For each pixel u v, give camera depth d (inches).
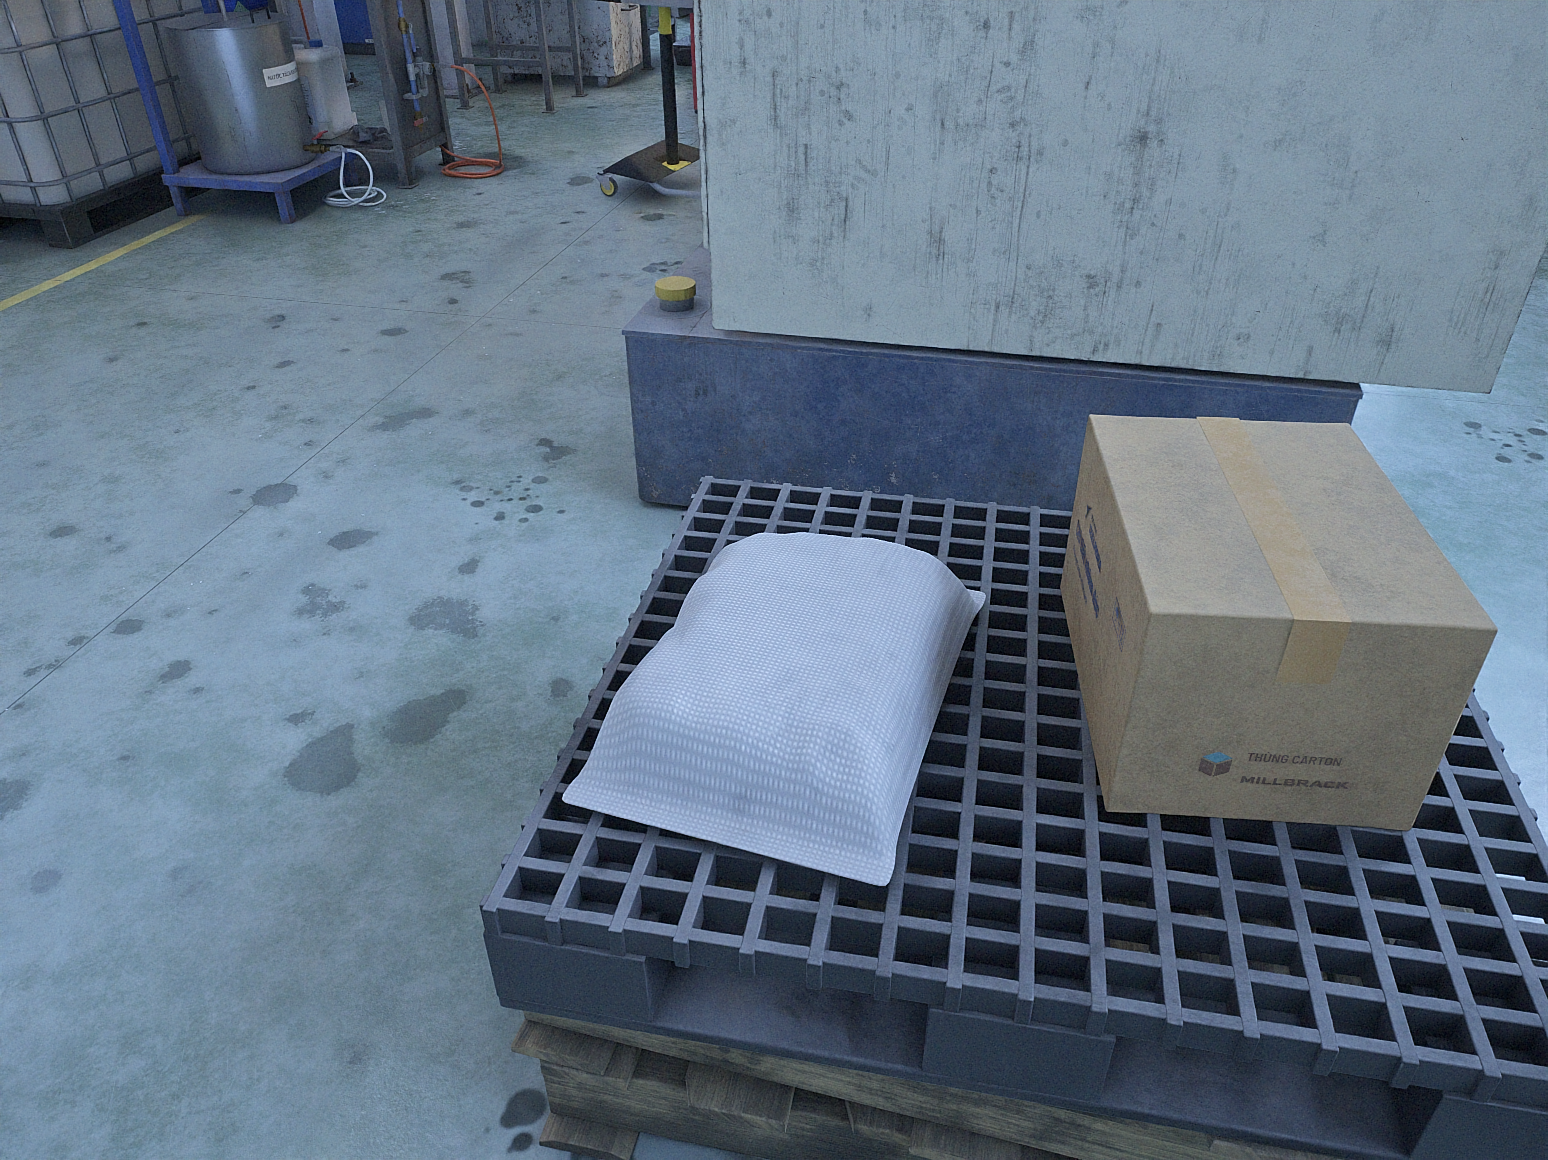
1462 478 102.81
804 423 90.85
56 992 58.86
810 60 75.74
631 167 176.38
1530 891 41.49
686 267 102.32
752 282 85.32
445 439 110.71
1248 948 40.32
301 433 112.01
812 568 50.91
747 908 41.48
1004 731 49.99
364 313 138.93
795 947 39.63
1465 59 67.20
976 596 56.08
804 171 79.87
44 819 69.04
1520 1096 35.91
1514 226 71.41
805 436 91.48
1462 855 43.70
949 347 84.51
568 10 235.70
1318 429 50.76
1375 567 41.51
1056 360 84.42
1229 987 38.71
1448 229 72.38
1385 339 76.95
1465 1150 37.59
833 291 84.22
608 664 52.88
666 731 43.55
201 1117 53.14
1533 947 40.29
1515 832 44.70
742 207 82.33
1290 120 71.08
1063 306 80.83
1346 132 70.73
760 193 81.46
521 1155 51.52
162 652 82.78
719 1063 47.48
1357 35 67.80
